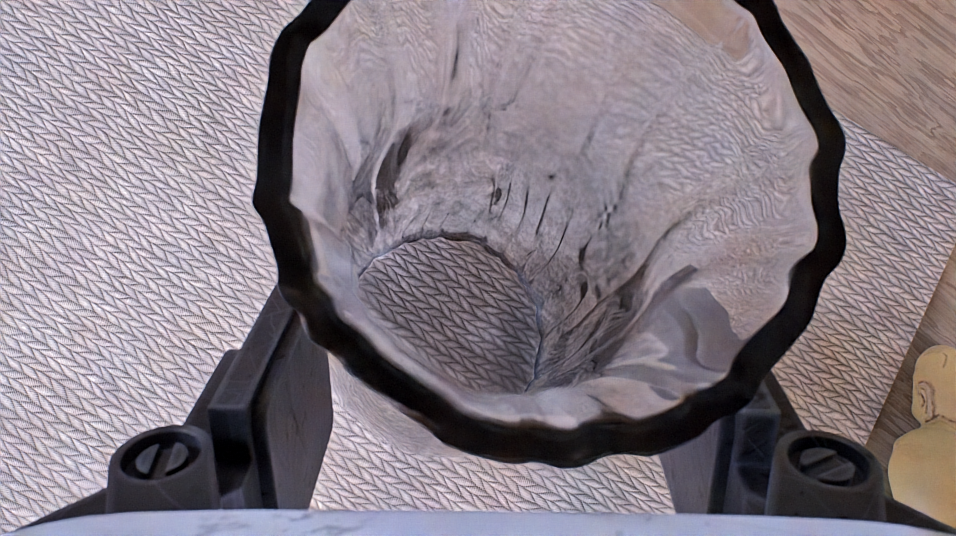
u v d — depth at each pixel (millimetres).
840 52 334
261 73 300
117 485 93
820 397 300
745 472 103
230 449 105
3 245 276
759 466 104
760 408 102
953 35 342
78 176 284
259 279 284
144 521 68
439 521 67
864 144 324
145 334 276
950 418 287
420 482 277
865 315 309
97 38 295
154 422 271
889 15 341
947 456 278
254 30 303
